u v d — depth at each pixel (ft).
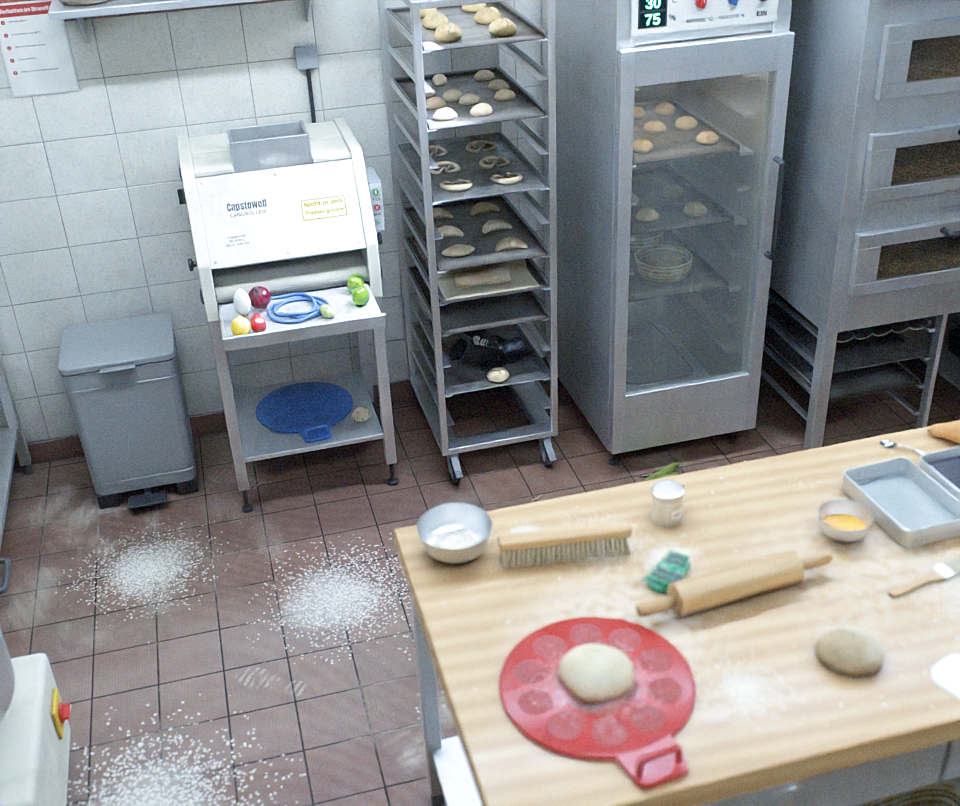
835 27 11.908
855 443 9.548
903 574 8.089
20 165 13.314
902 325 13.845
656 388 13.957
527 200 13.674
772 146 12.671
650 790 6.551
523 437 14.418
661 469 14.361
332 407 14.565
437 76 13.543
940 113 12.110
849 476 8.978
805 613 7.780
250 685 11.529
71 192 13.620
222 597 12.721
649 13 11.674
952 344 15.554
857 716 6.970
